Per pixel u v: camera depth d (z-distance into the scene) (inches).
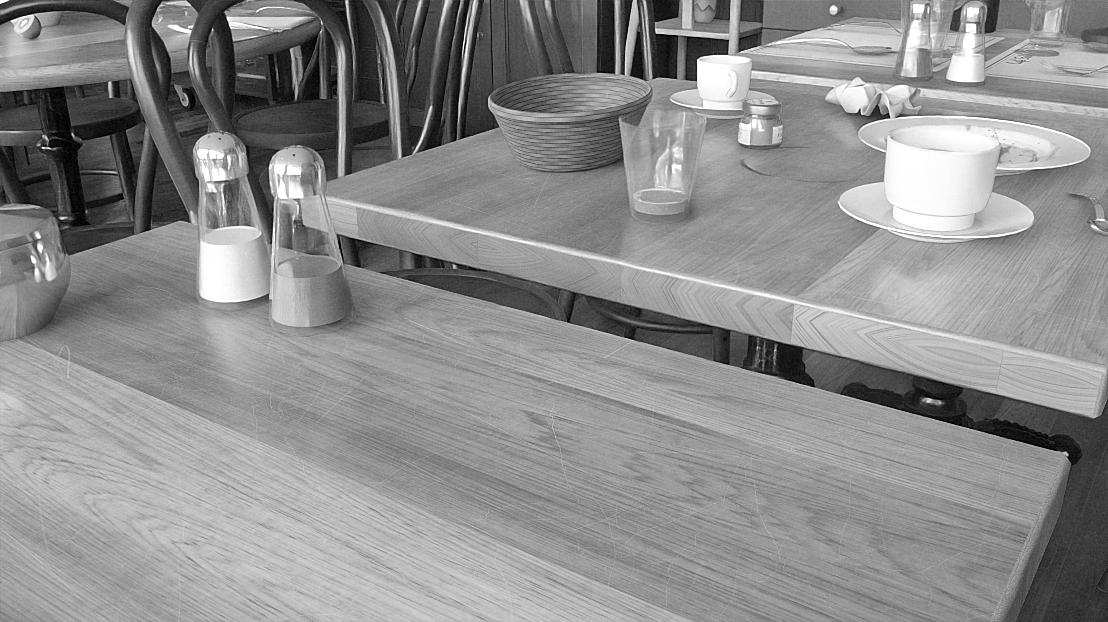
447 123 77.07
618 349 22.95
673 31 132.27
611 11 137.26
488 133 43.26
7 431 19.72
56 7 48.57
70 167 82.78
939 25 73.51
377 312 25.01
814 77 55.17
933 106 52.06
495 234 31.33
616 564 15.80
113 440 19.39
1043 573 62.82
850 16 117.05
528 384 21.41
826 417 20.00
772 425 19.73
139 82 47.59
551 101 42.07
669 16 150.42
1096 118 47.95
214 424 19.94
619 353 22.76
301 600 15.05
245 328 24.19
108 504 17.39
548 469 18.35
